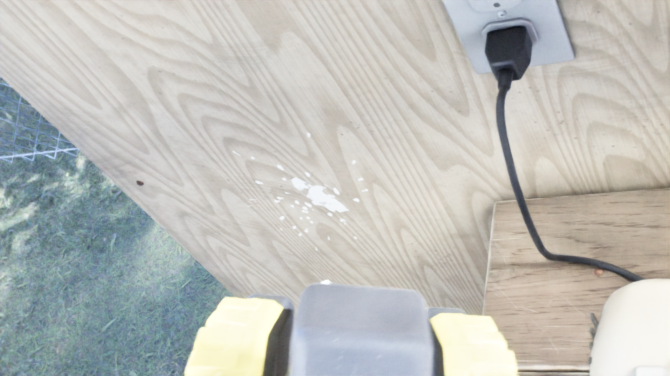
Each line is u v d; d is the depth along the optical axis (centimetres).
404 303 17.1
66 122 85.5
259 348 23.6
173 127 83.2
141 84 78.7
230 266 104.5
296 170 85.6
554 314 75.2
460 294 100.6
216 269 105.7
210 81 76.7
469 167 80.6
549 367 73.1
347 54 70.9
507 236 80.8
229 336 23.9
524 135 75.6
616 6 62.5
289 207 91.4
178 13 70.4
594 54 66.5
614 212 78.0
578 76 68.7
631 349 45.1
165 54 74.7
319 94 75.6
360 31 68.5
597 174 78.3
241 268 104.4
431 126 76.6
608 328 46.9
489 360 23.6
